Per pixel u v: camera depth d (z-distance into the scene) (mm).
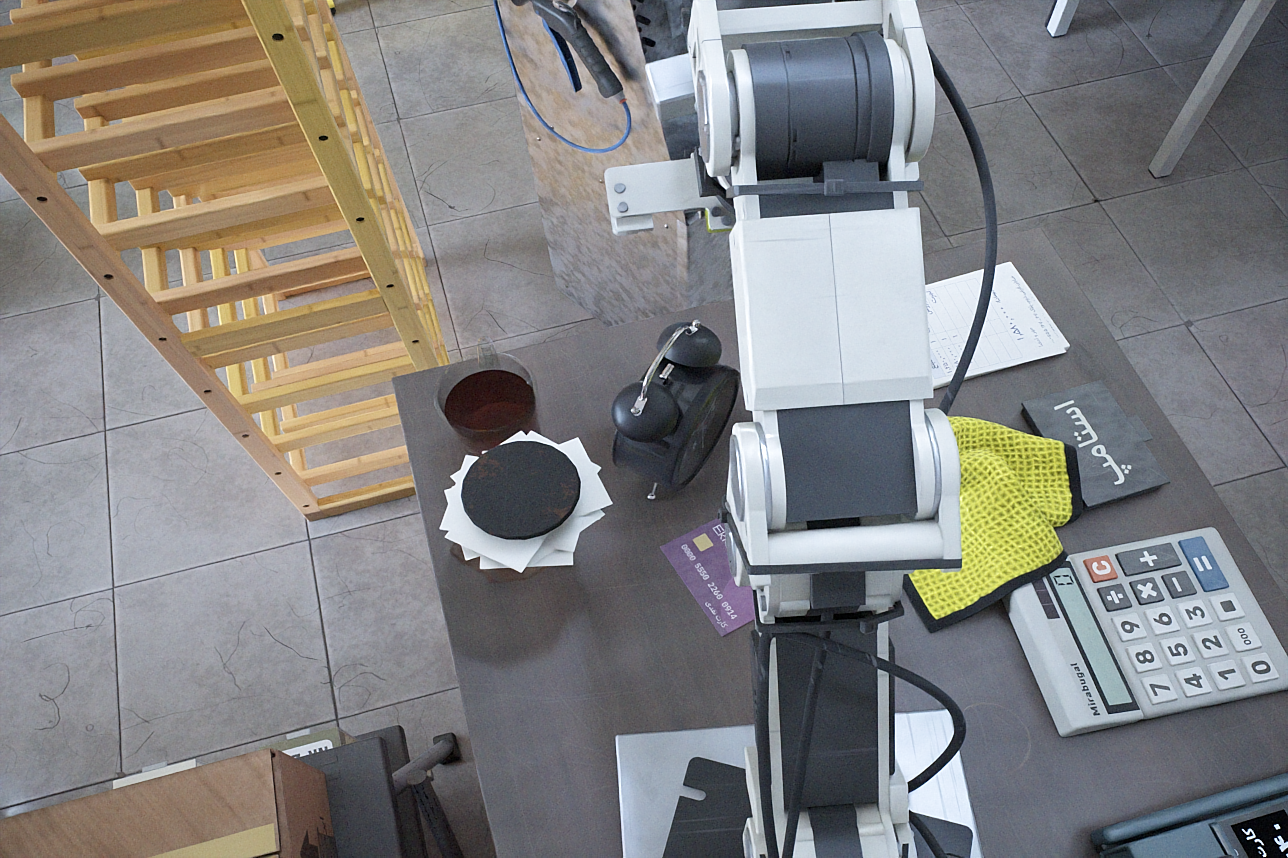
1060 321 871
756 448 386
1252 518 1534
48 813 830
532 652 739
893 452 391
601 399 844
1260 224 1814
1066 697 682
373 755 977
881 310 385
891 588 444
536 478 659
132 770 1392
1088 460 789
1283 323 1708
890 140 380
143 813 826
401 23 2142
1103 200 1853
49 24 803
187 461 1630
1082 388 821
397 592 1510
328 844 913
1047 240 915
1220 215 1827
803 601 445
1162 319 1718
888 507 392
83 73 951
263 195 1019
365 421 1428
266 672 1455
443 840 1069
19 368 1729
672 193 557
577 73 1202
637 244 1439
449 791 1367
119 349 1743
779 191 380
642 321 883
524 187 1903
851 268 384
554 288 1784
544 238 1841
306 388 1319
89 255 977
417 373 862
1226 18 2083
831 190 377
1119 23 2084
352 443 1639
